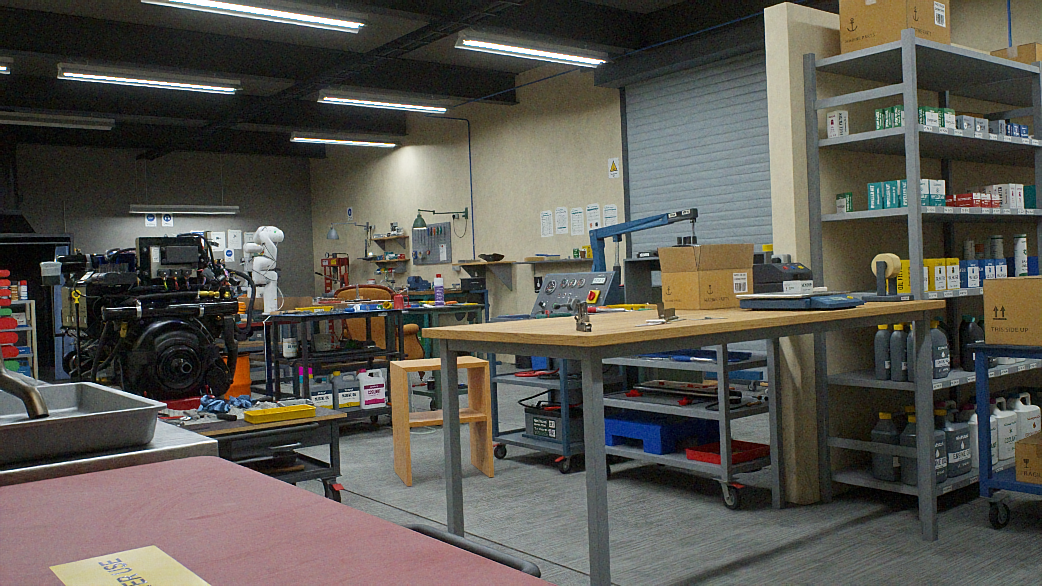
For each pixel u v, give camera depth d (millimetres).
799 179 3994
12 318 8654
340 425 6713
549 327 2701
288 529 600
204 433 3849
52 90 9902
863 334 4282
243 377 6208
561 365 4760
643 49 8085
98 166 13077
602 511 2370
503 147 10884
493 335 2621
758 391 7599
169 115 10663
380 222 13291
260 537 584
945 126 3854
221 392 4656
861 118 4305
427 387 6681
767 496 4156
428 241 12182
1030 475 3406
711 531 3644
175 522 630
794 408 4007
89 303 4421
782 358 4047
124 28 7993
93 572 524
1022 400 4579
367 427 6571
